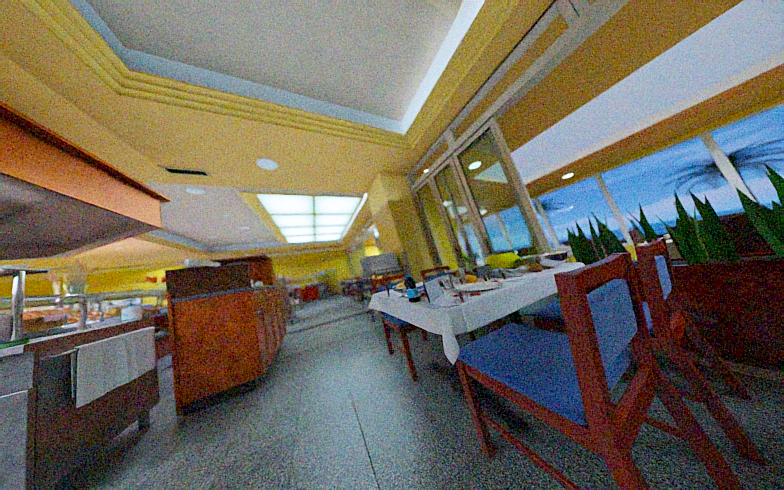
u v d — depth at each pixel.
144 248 4.090
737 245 1.088
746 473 0.488
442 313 0.570
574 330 0.348
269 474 0.701
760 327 0.804
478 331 1.676
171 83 1.213
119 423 0.967
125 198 1.274
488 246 1.777
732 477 0.430
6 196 1.337
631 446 0.356
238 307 1.405
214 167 1.948
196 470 0.770
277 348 1.862
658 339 0.616
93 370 0.867
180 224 3.846
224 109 1.390
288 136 1.710
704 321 0.920
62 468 0.747
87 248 1.702
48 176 0.898
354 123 1.783
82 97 1.145
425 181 2.447
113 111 1.253
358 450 0.736
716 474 0.441
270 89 1.547
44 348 0.768
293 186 2.585
